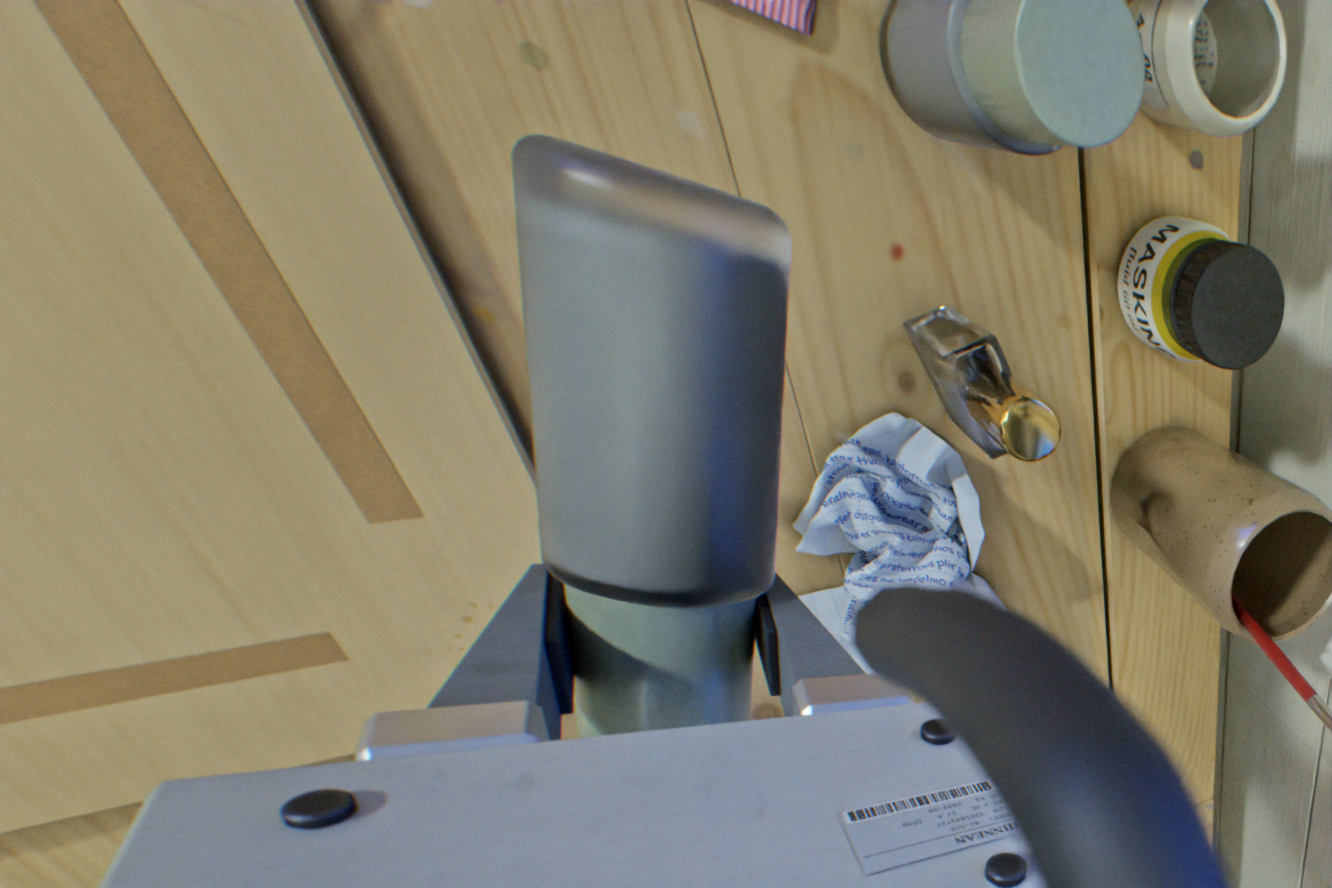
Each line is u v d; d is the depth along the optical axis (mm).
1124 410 353
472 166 213
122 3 169
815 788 123
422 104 203
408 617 248
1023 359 318
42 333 185
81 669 216
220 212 189
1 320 181
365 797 101
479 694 130
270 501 219
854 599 312
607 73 218
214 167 186
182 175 184
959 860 118
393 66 198
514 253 226
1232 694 571
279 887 89
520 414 244
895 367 294
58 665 213
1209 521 308
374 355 215
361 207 201
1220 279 284
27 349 185
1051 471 350
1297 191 368
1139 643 429
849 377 288
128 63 173
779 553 306
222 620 226
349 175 197
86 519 203
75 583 207
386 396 220
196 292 194
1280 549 365
